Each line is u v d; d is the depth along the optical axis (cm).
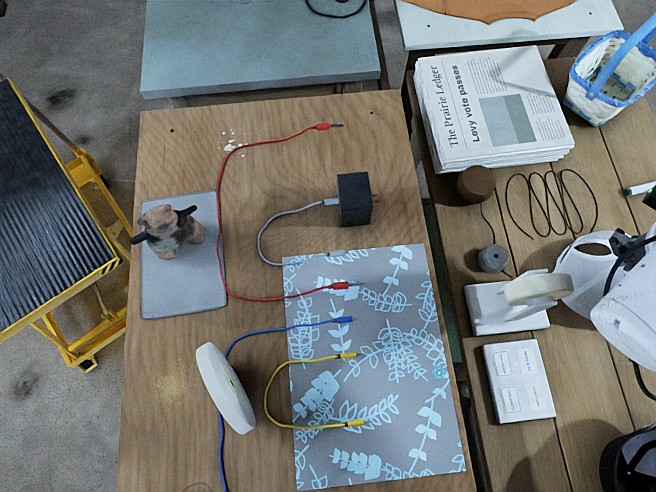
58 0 221.6
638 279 47.1
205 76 96.8
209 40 100.6
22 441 148.3
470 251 90.5
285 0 105.0
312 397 72.7
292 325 77.0
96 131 193.1
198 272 80.4
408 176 87.8
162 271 80.4
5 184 112.5
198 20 102.8
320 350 75.5
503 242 91.2
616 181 96.3
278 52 99.2
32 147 116.5
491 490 75.0
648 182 96.2
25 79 203.6
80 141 191.2
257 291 79.4
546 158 96.2
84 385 154.8
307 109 93.6
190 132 91.6
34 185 112.3
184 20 102.8
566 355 82.9
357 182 77.8
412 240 82.9
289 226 83.9
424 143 99.8
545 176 96.5
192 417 71.8
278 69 97.5
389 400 72.5
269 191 86.6
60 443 148.1
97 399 153.2
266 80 96.5
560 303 86.5
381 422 71.3
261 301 78.7
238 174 88.0
